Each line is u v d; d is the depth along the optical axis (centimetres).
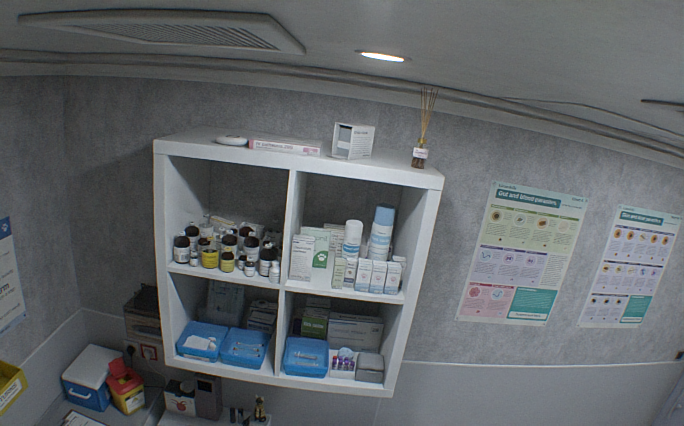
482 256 149.1
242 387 168.6
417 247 105.7
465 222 144.9
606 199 142.7
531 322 159.7
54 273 135.1
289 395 169.9
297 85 127.3
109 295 154.1
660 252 150.8
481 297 154.9
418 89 123.6
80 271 150.5
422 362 164.2
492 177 139.7
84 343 158.4
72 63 119.5
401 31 34.7
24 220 114.5
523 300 156.0
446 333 160.3
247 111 131.5
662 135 87.0
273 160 98.0
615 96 44.4
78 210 141.7
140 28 42.5
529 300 156.1
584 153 136.8
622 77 30.6
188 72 124.8
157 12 32.9
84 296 154.5
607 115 76.6
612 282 154.6
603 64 27.7
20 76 100.8
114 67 122.7
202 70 124.1
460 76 71.2
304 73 122.0
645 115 55.4
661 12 13.0
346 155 104.6
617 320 161.4
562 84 47.8
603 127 125.4
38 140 117.0
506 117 130.9
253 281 108.8
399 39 39.8
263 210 142.6
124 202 141.0
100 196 140.0
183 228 117.9
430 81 104.4
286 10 31.4
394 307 124.7
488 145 136.0
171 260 110.4
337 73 120.2
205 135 111.7
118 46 84.5
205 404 154.7
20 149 107.9
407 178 99.8
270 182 139.4
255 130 133.6
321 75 122.3
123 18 32.9
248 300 154.3
